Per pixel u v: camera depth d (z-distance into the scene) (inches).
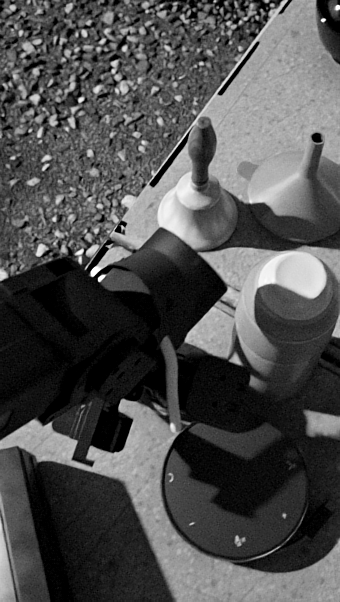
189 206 28.36
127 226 30.40
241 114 32.56
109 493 26.18
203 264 18.39
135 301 17.94
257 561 25.24
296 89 33.07
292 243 30.03
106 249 29.99
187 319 18.60
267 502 25.02
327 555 25.30
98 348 15.18
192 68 70.24
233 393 21.69
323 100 32.82
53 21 72.61
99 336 15.10
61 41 71.83
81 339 14.84
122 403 27.46
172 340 18.57
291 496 25.16
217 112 32.61
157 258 18.28
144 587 24.94
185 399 21.08
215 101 32.84
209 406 21.38
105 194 64.96
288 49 33.97
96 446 22.80
